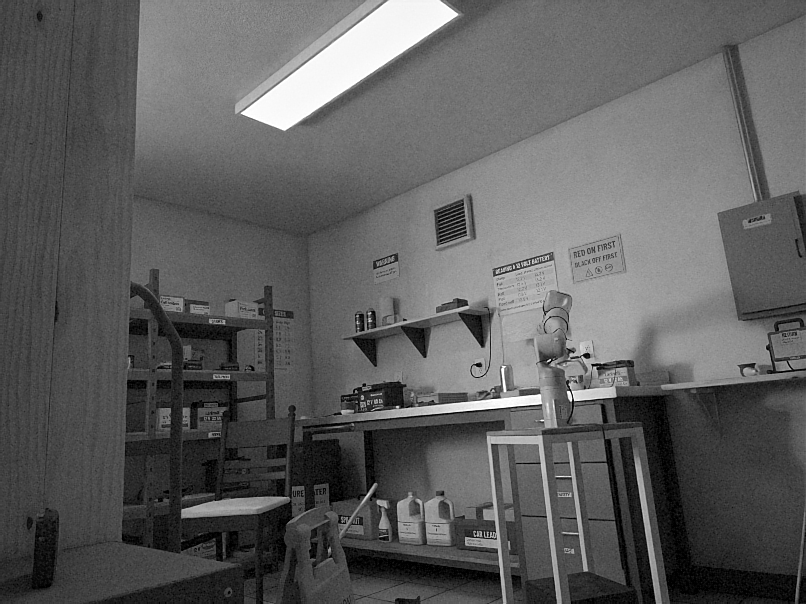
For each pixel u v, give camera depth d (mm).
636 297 2929
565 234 3243
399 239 4144
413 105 3043
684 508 2668
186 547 2884
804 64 2537
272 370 3799
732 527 2528
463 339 3651
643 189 2967
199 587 618
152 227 3922
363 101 2972
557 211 3294
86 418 917
